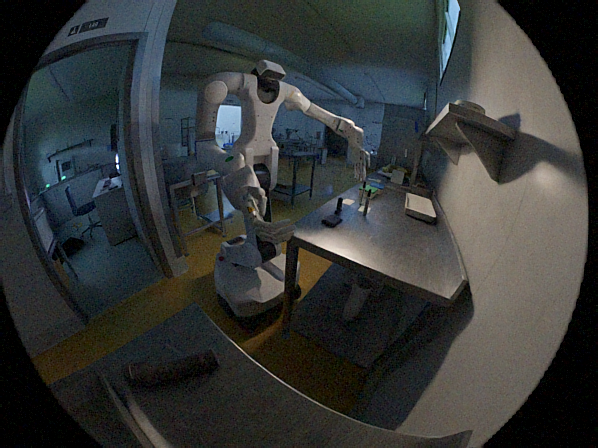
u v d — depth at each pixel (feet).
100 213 4.493
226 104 16.782
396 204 3.405
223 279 3.390
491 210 1.086
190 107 13.731
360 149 2.871
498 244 0.847
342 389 2.337
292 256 2.342
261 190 1.172
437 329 1.404
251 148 2.403
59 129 4.013
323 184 14.746
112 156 9.366
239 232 7.332
